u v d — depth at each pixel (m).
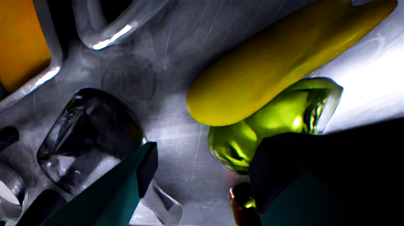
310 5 0.090
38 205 0.391
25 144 0.333
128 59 0.151
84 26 0.107
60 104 0.234
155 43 0.132
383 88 0.121
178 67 0.139
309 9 0.089
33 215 0.373
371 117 0.129
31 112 0.264
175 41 0.126
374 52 0.114
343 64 0.117
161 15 0.120
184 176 0.241
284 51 0.090
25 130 0.302
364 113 0.128
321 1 0.089
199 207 0.270
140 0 0.090
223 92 0.107
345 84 0.121
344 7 0.088
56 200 0.410
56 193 0.418
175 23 0.120
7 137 0.290
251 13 0.110
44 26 0.116
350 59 0.115
